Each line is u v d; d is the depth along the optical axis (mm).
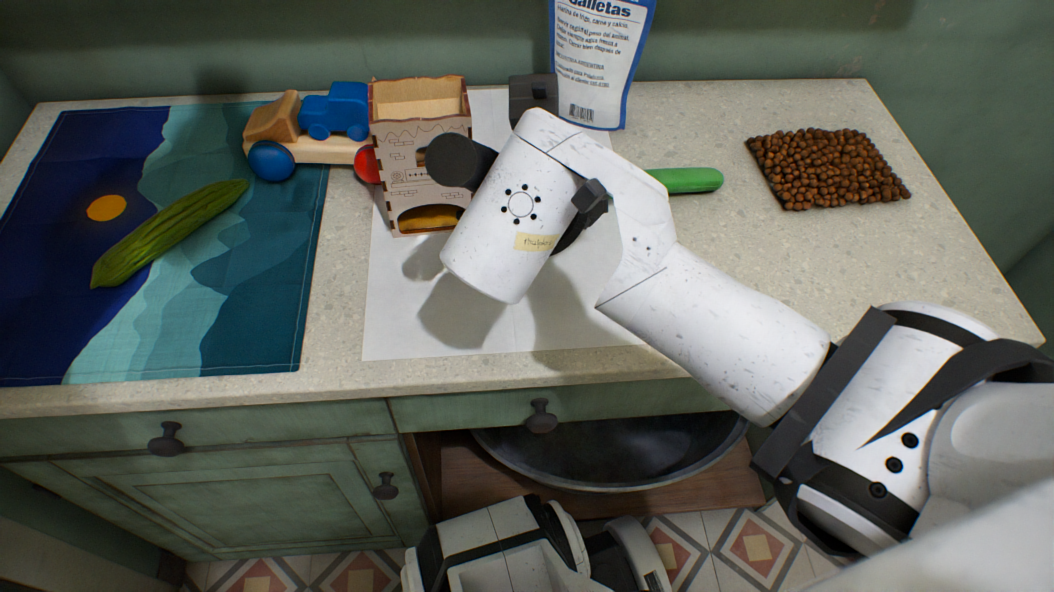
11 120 757
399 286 620
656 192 351
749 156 758
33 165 706
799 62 847
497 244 377
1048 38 843
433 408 636
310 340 579
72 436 620
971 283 647
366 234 661
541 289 624
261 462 721
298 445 689
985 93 919
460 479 1194
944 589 66
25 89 771
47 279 607
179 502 820
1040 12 807
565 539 635
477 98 809
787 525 1227
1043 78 903
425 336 586
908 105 928
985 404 270
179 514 864
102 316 586
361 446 705
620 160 356
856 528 283
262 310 596
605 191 354
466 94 560
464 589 556
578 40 688
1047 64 882
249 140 678
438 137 370
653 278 353
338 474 786
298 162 699
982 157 1038
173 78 781
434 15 745
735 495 1191
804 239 677
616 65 699
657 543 1200
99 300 597
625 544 1017
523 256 382
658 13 768
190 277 617
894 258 665
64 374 547
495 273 381
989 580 65
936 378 294
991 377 296
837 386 315
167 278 616
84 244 638
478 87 824
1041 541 69
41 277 610
